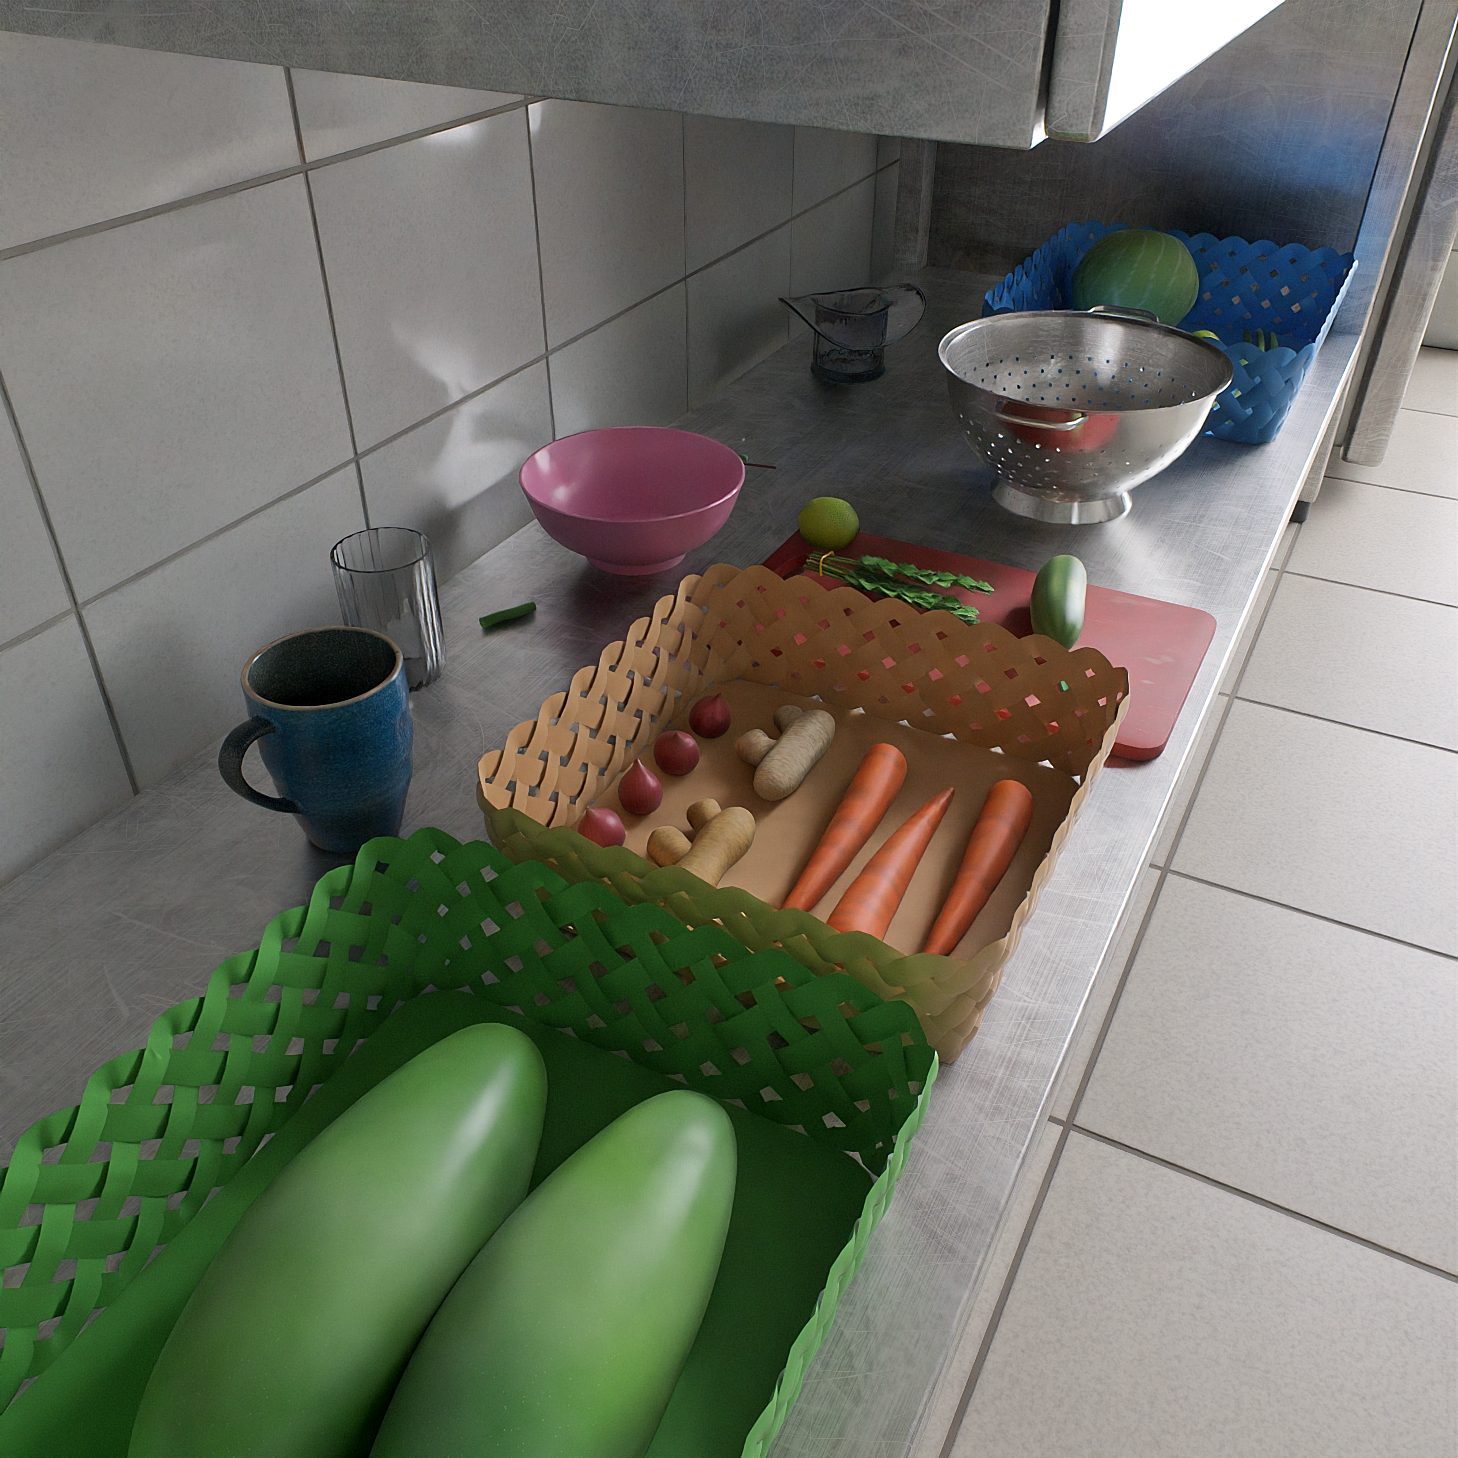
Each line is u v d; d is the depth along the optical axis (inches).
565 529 39.78
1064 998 27.29
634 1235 19.01
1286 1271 32.78
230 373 33.68
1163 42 13.14
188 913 29.32
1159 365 46.72
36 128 27.58
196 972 27.87
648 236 49.51
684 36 13.16
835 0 12.33
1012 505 45.55
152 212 30.56
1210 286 60.27
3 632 29.98
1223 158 63.18
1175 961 41.31
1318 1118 36.50
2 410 28.53
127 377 31.04
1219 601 40.62
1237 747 50.51
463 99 38.65
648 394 52.65
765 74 12.98
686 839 30.05
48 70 27.49
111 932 28.84
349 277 36.47
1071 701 32.54
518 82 14.26
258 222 33.22
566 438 43.70
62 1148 24.31
